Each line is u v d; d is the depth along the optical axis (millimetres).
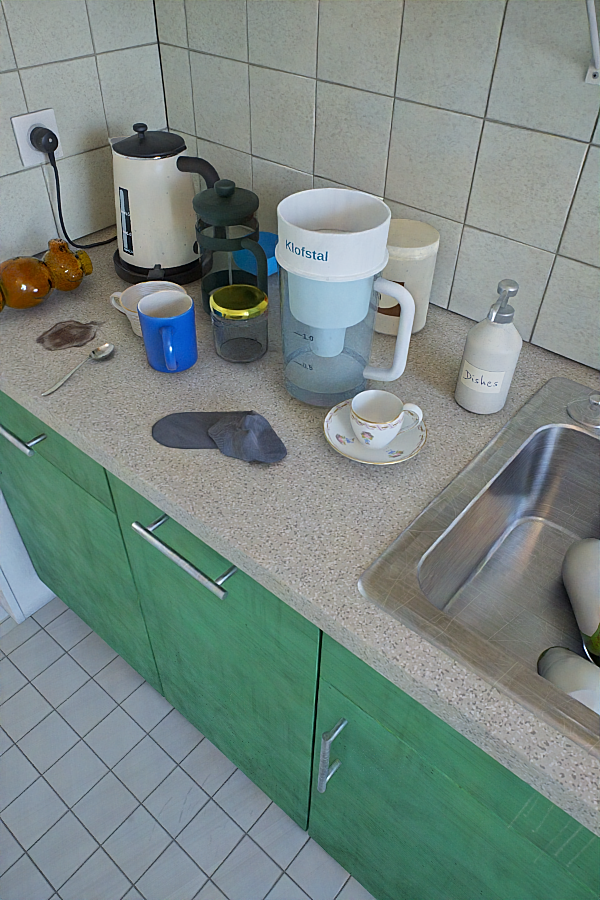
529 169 892
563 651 732
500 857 734
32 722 1473
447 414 898
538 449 901
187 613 1010
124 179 1049
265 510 760
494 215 959
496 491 833
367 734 800
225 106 1191
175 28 1174
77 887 1241
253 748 1151
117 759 1416
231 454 823
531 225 930
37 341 1012
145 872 1263
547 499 960
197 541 839
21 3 1011
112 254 1234
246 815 1339
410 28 900
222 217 940
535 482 943
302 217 832
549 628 844
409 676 615
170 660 1211
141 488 813
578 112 816
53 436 997
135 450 832
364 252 748
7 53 1027
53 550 1367
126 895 1233
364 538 732
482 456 830
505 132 887
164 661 1242
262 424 852
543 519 981
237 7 1065
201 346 1010
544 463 922
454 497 778
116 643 1425
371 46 950
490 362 837
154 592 1065
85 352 992
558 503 955
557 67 806
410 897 1008
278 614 790
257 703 1012
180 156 1048
